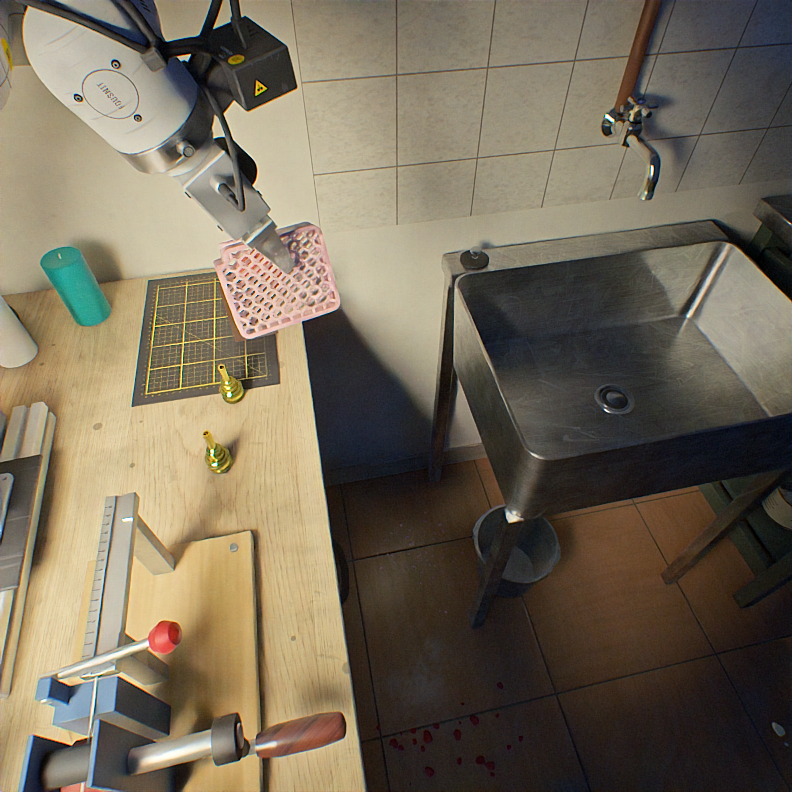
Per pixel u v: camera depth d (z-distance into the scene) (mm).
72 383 835
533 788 1242
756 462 987
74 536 675
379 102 876
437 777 1254
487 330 1198
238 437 772
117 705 429
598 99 950
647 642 1444
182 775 505
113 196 907
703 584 1544
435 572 1563
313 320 1207
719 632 1461
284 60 393
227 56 385
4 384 833
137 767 413
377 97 870
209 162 411
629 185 1102
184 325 915
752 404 1120
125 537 514
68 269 832
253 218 466
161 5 728
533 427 1081
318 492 716
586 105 953
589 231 1179
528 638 1449
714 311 1216
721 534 1291
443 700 1355
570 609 1498
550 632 1459
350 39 799
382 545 1615
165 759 416
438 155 966
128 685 454
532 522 1500
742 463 976
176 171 412
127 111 350
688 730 1316
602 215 1154
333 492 1728
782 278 1204
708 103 1000
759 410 1110
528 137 976
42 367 856
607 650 1431
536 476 844
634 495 990
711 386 1151
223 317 928
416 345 1340
